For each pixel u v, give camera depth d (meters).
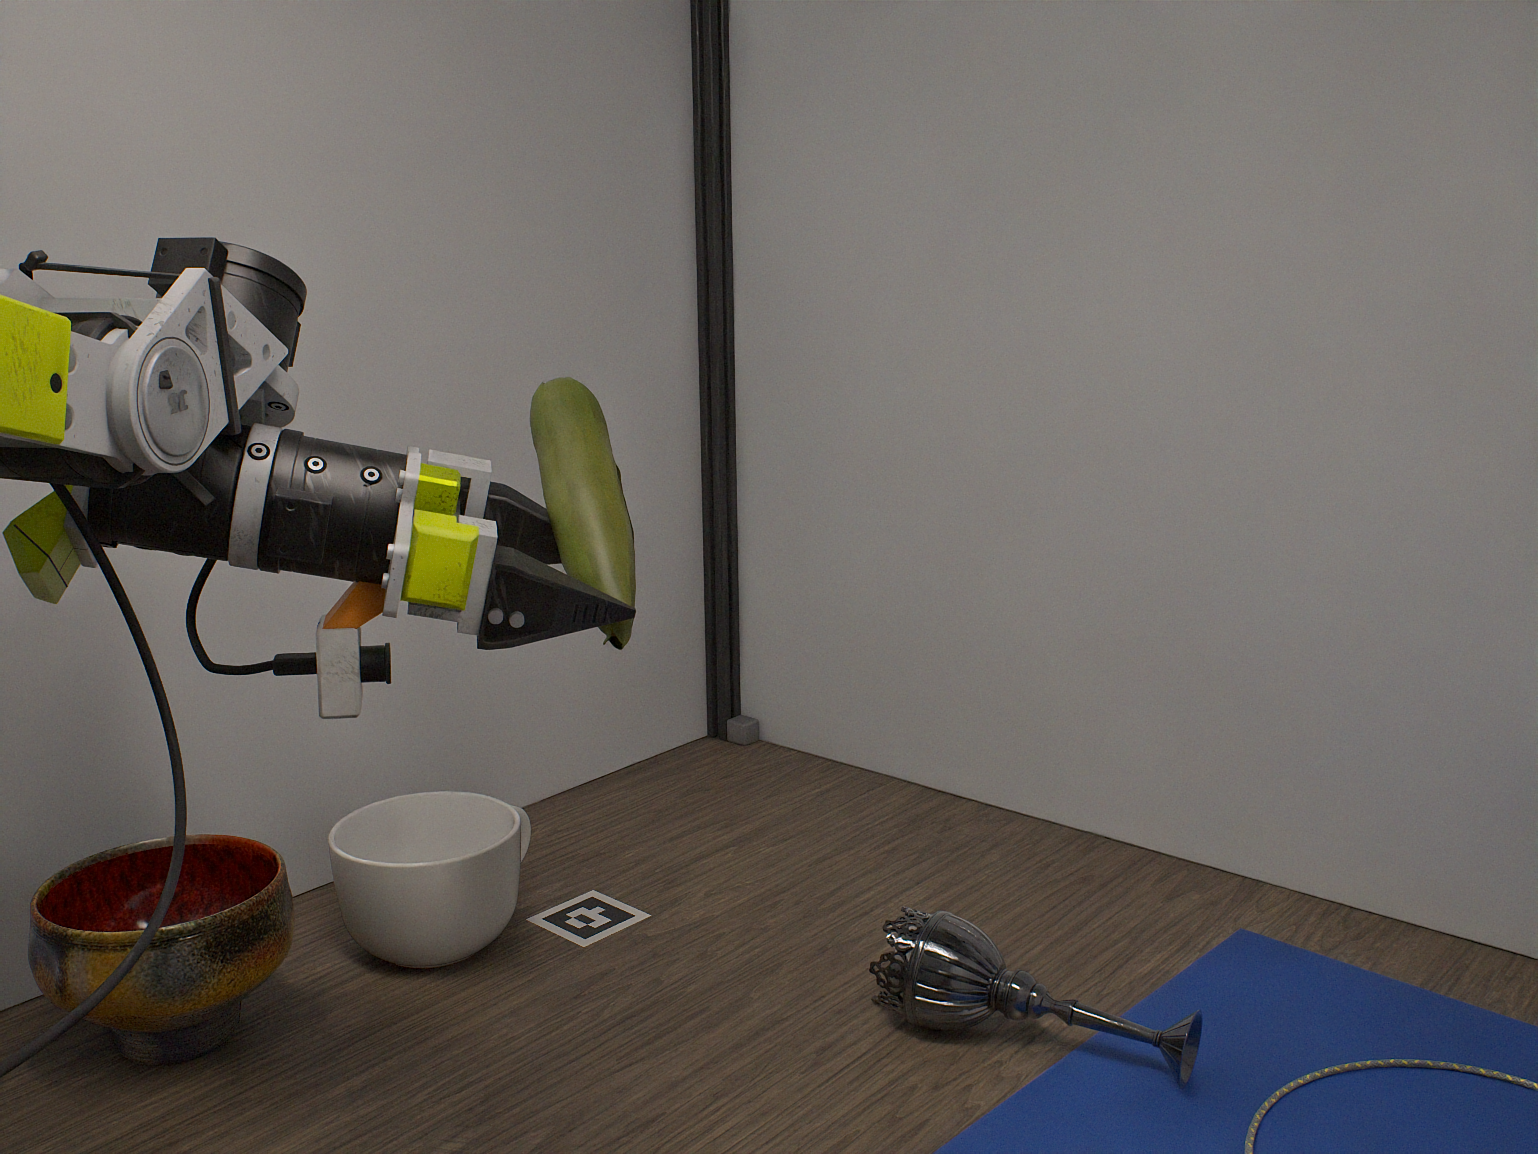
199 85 0.809
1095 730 0.994
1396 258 0.815
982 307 0.988
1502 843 0.839
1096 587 0.973
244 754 0.890
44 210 0.758
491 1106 0.713
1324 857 0.908
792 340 1.096
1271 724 0.913
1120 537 0.955
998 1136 0.679
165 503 0.567
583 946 0.865
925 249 1.008
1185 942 0.863
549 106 0.991
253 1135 0.692
